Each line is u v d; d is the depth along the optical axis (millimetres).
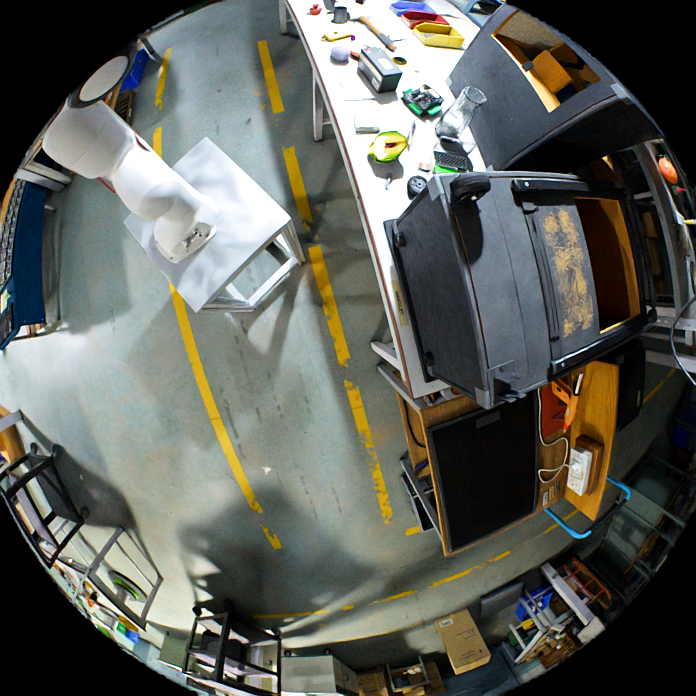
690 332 1046
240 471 1581
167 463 1530
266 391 1533
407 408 1398
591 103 247
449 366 589
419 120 666
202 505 1590
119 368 1421
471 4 447
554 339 452
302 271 1468
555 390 828
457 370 551
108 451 1474
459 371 542
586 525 2086
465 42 612
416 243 572
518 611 2182
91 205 1240
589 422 775
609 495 2068
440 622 1958
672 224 411
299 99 1311
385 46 603
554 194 421
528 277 436
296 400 1556
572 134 382
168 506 1569
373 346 1472
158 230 636
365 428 1618
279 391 1540
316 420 1583
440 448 814
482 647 1422
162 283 1391
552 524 1968
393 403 1614
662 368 1939
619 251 524
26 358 1286
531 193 416
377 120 640
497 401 456
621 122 244
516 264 430
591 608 1248
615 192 416
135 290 1375
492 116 557
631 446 2002
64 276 1280
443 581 1906
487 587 2011
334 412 1587
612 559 1866
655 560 1527
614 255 548
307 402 1564
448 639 1695
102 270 1325
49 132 99
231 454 1562
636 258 458
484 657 1273
